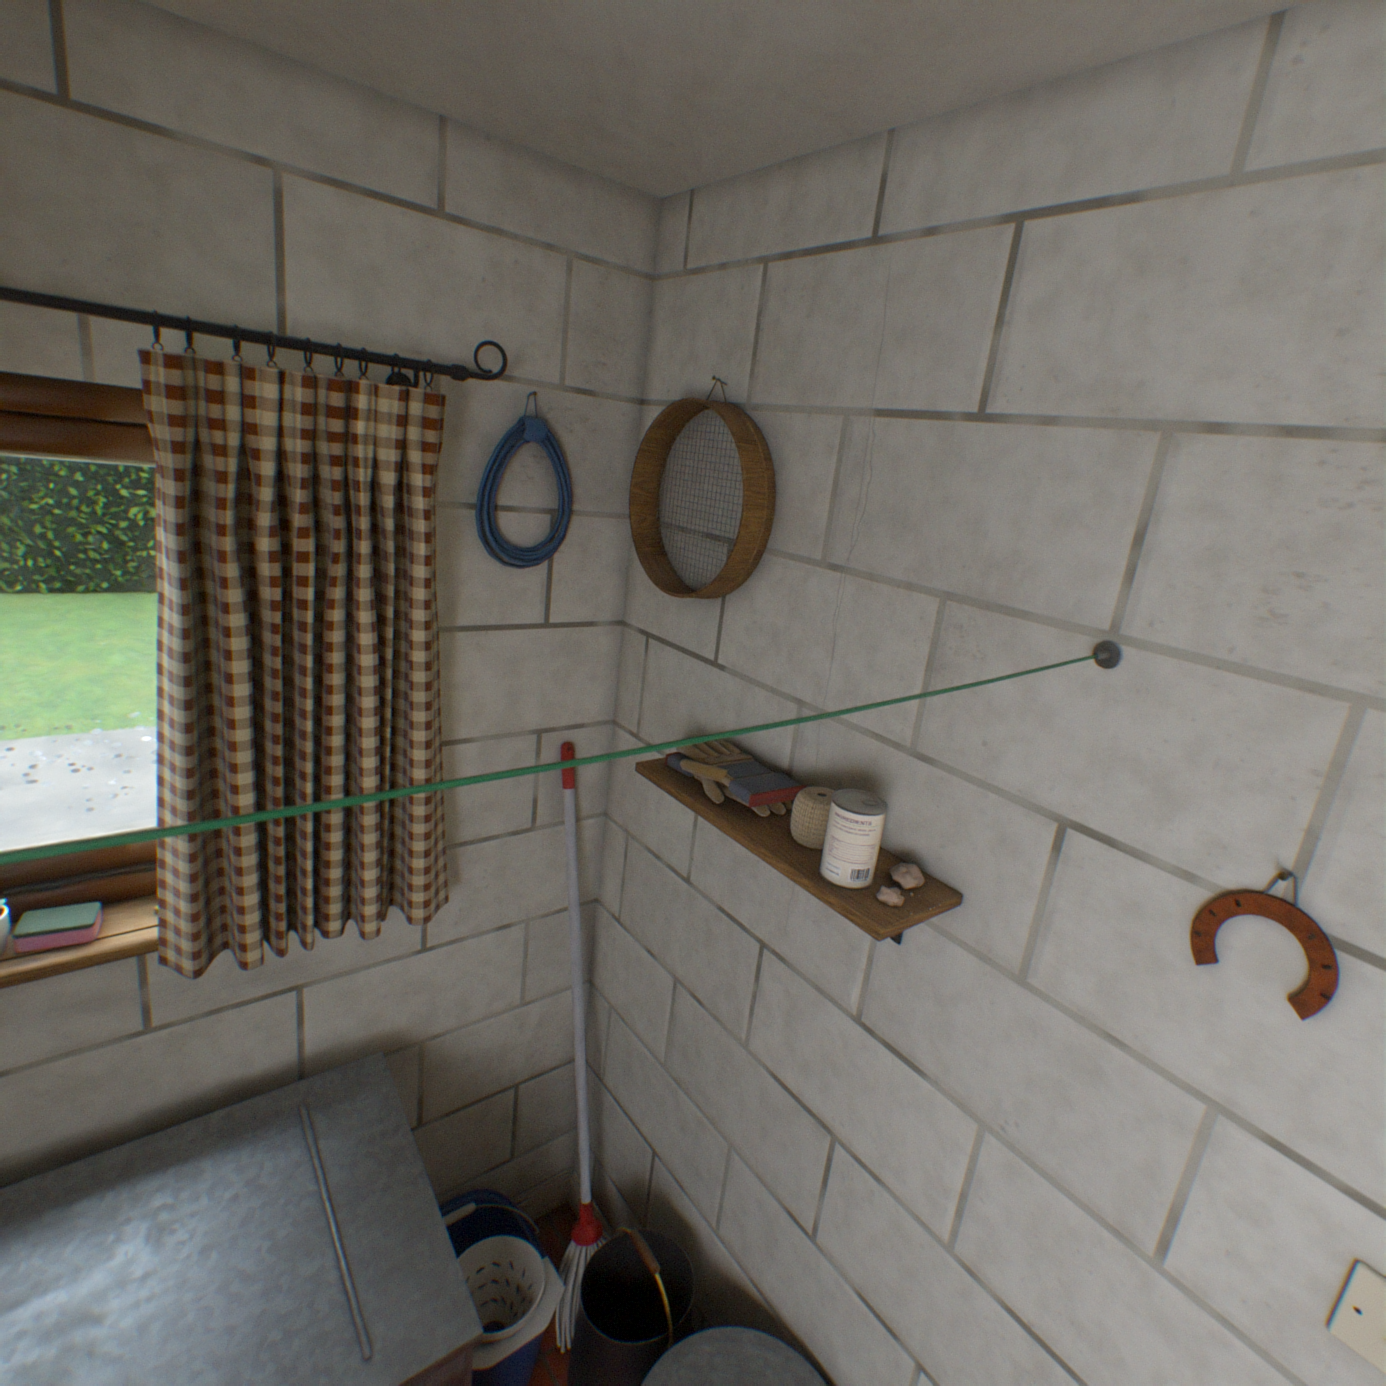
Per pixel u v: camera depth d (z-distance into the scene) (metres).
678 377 1.426
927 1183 1.112
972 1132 1.045
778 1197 1.378
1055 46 0.794
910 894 1.006
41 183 0.936
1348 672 0.693
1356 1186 0.717
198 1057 1.350
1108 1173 0.901
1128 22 0.740
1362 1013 0.704
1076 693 0.888
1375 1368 0.716
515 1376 1.561
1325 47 0.673
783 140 1.107
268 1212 1.197
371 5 0.886
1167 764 0.817
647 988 1.673
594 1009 1.873
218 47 0.999
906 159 1.011
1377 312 0.660
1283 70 0.697
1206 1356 0.831
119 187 0.979
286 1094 1.361
